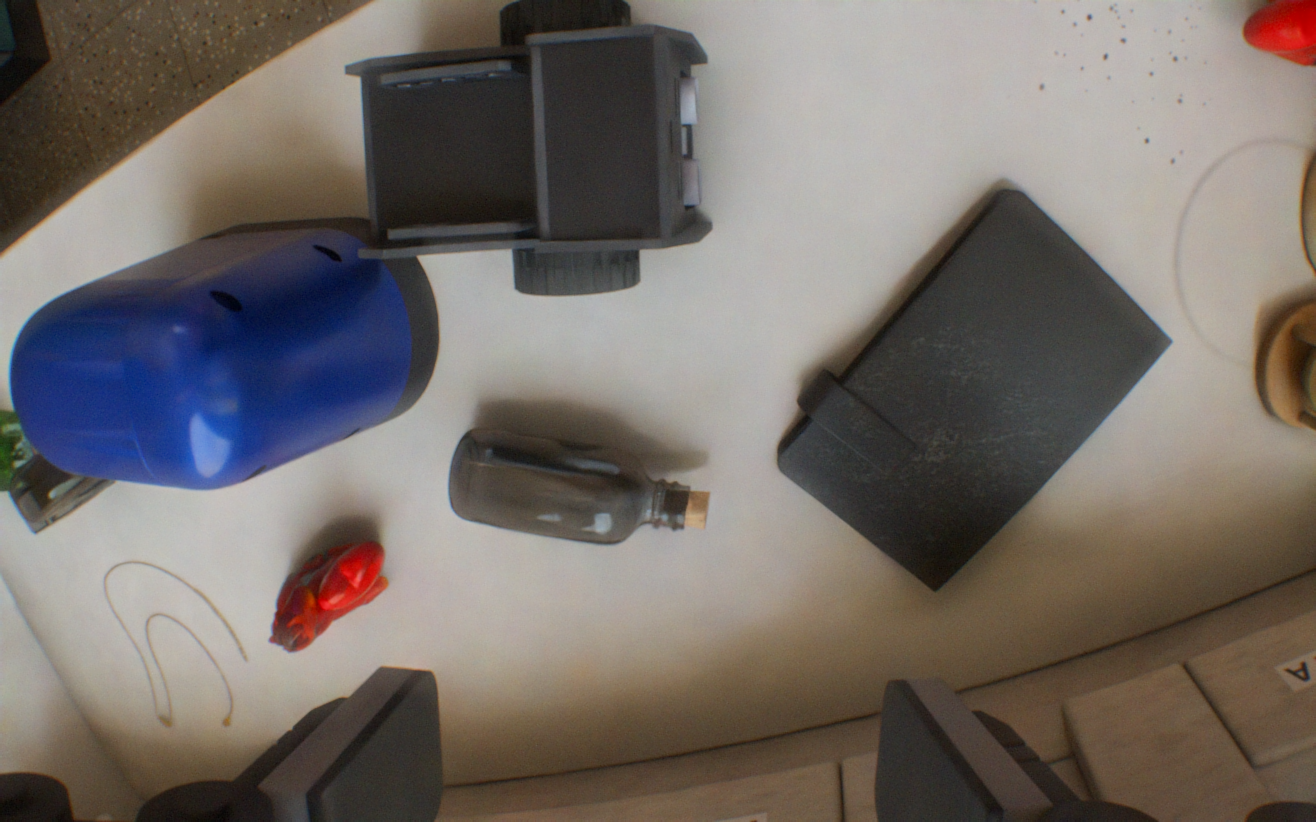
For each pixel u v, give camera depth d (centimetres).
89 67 116.8
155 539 37.8
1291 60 23.2
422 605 35.9
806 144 27.7
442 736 38.3
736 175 28.4
